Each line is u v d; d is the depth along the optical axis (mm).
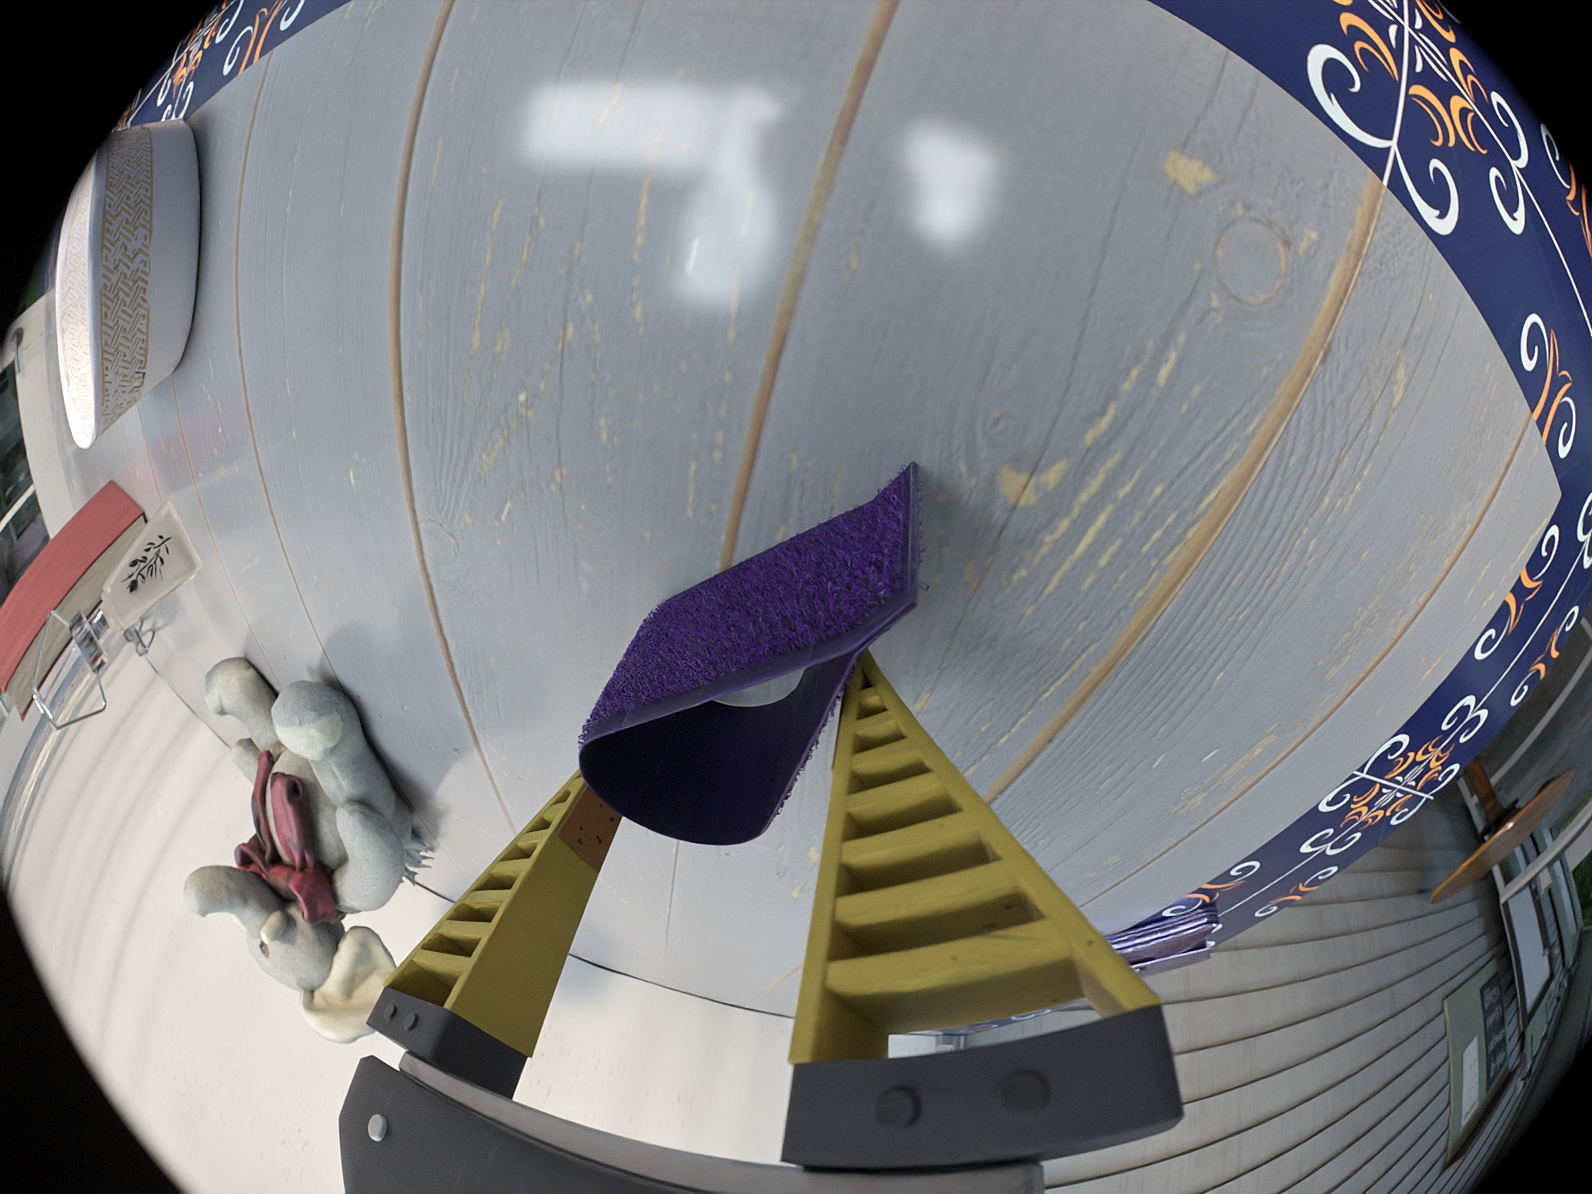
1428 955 802
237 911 156
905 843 67
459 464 125
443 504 135
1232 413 91
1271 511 102
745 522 128
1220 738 154
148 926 208
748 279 92
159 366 78
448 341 102
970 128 67
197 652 287
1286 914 931
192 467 136
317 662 214
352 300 93
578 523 134
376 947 247
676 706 97
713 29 56
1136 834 196
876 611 81
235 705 223
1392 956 811
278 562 167
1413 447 79
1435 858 1204
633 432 116
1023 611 133
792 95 66
